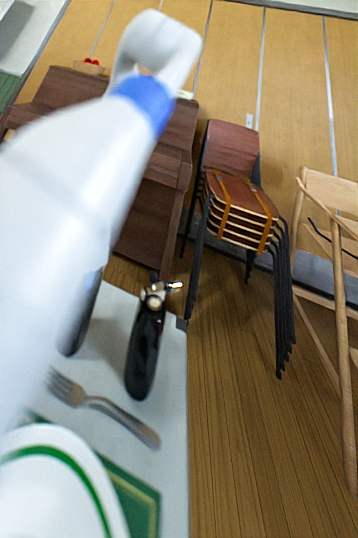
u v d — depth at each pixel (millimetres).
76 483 227
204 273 1263
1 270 71
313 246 1403
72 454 242
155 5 2458
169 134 1470
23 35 2406
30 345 67
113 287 455
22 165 100
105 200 103
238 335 980
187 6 2404
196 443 656
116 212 108
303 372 900
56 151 106
